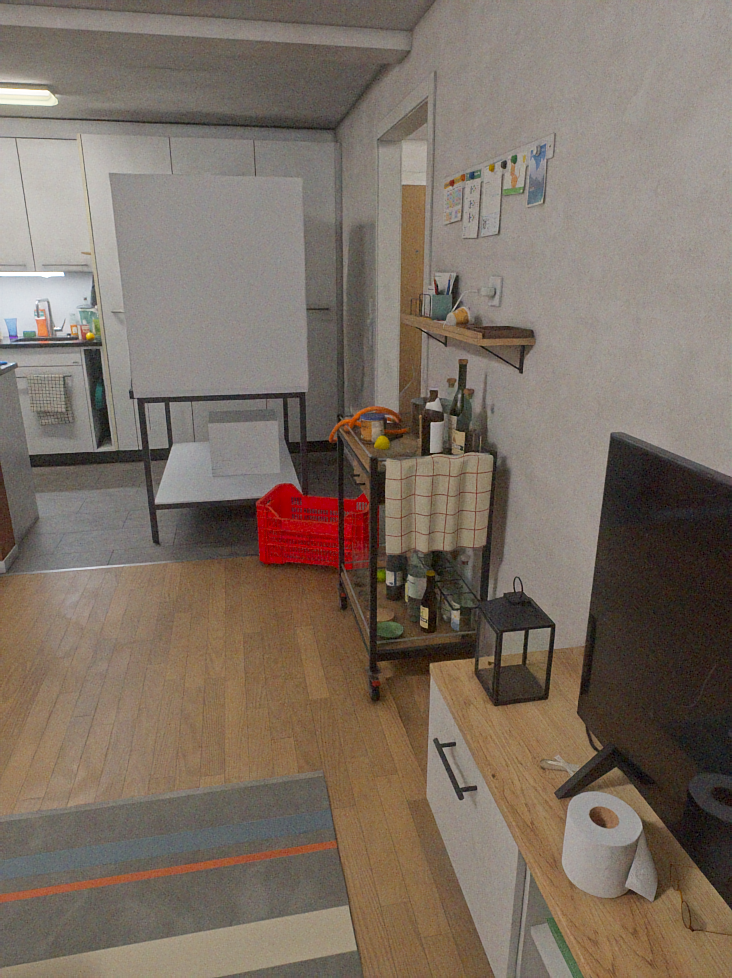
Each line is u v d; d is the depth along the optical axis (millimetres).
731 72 1086
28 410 4698
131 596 2946
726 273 1125
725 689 870
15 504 3490
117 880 1571
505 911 1173
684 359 1244
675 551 954
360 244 4148
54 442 4800
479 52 2108
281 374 3353
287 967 1375
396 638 2261
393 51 2842
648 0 1280
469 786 1283
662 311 1298
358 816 1761
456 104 2339
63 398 4672
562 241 1665
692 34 1169
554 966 1077
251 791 1839
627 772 1115
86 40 2701
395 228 3659
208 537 3593
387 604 2521
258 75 3445
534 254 1821
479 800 1274
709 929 931
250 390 3354
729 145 1101
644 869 969
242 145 4443
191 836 1693
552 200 1702
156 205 3008
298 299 3256
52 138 4444
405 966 1382
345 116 4369
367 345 4131
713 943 912
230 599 2918
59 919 1477
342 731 2085
